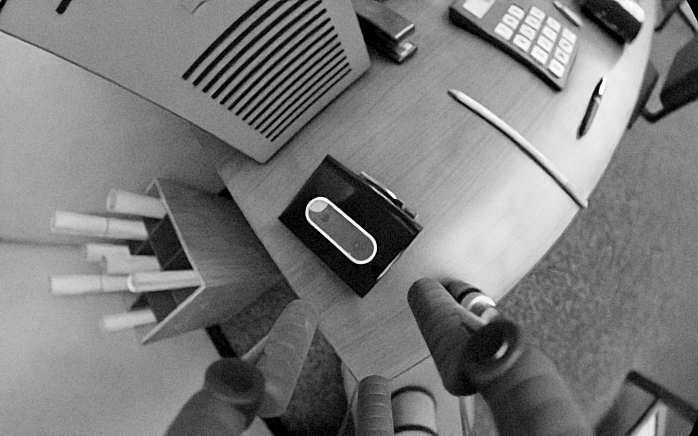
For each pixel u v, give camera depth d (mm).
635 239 370
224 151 344
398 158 244
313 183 248
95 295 779
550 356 547
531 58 163
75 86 431
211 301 777
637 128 339
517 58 178
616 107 108
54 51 83
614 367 327
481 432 613
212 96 184
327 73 230
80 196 684
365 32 260
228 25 140
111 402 553
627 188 409
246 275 830
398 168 243
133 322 710
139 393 655
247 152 267
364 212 224
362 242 234
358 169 261
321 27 178
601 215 497
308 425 947
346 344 245
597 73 119
